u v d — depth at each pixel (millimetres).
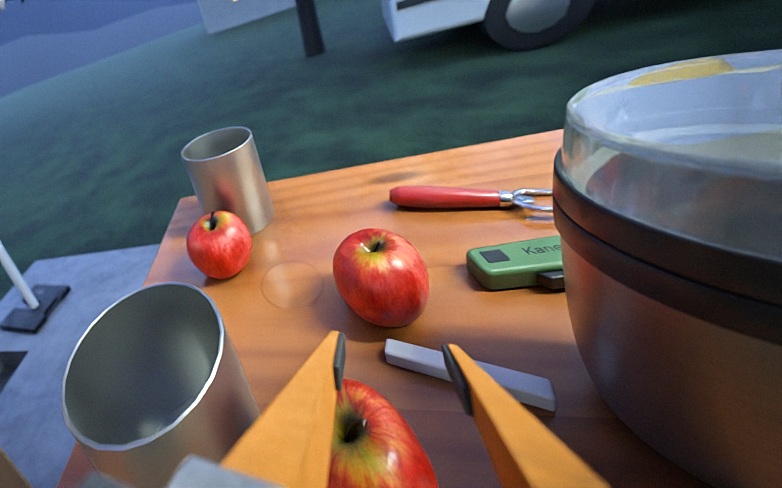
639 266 120
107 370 210
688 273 109
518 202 303
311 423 82
